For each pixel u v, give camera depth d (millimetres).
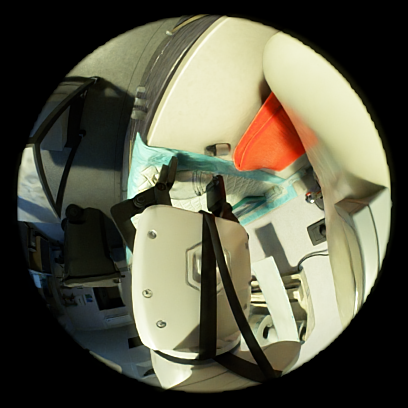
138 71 445
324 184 90
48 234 1339
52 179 702
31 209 179
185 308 58
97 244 1288
